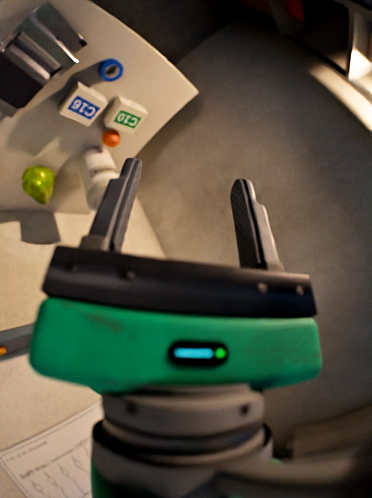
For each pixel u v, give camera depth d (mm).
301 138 637
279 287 76
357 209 558
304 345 64
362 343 559
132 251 872
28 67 154
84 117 351
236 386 51
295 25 439
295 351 62
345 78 433
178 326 60
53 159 444
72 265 62
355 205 561
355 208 563
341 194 587
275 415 760
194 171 911
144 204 1094
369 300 549
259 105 703
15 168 384
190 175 924
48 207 596
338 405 591
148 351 54
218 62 763
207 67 800
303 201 671
